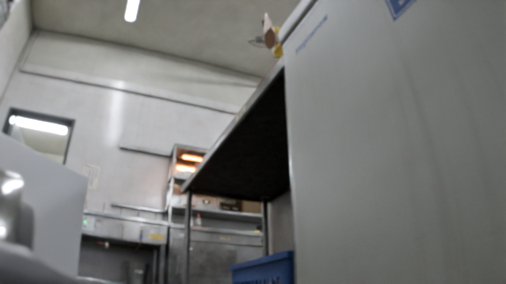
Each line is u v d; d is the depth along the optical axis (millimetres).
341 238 511
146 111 4172
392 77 464
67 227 797
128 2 3734
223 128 4553
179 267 2996
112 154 3748
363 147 505
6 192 220
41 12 3653
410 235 381
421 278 345
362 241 464
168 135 4166
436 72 382
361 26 553
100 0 3644
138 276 2872
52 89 3712
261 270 1073
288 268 915
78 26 4007
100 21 3978
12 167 669
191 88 4610
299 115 719
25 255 170
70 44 4072
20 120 4700
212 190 2133
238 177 1917
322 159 608
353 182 513
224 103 4735
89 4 3678
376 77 499
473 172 310
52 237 741
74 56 4029
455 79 351
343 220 517
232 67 5013
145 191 3742
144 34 4286
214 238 3262
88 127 3745
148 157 3932
